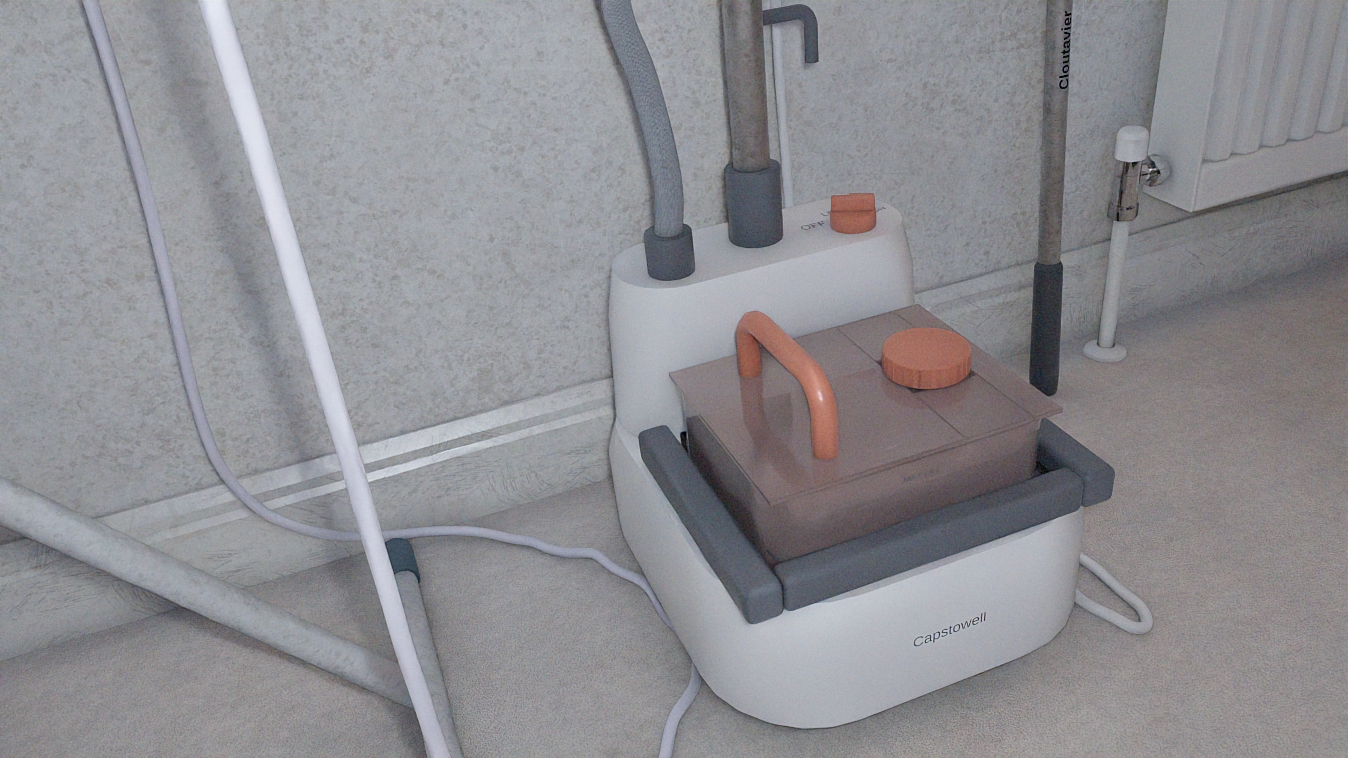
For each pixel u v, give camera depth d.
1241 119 0.949
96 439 0.792
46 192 0.705
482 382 0.888
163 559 0.611
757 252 0.762
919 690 0.672
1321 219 1.150
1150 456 0.914
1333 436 0.914
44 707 0.782
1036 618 0.683
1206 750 0.655
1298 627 0.733
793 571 0.608
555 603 0.826
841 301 0.772
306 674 0.785
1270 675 0.700
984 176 0.978
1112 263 1.012
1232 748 0.655
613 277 0.758
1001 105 0.949
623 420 0.800
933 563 0.640
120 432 0.796
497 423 0.899
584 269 0.874
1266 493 0.858
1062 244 1.051
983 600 0.654
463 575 0.865
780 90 0.838
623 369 0.771
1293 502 0.845
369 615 0.834
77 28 0.669
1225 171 0.960
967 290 1.022
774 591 0.601
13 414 0.762
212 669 0.799
